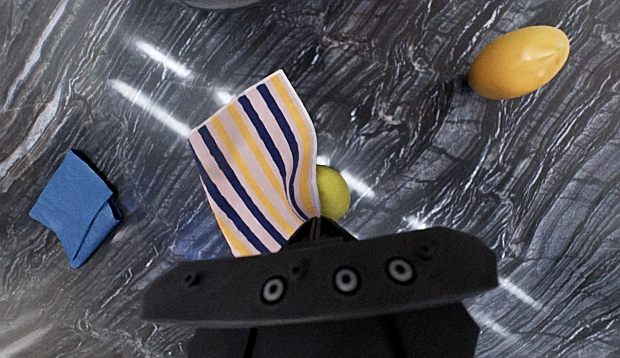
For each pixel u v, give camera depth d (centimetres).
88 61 19.0
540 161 18.3
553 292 19.7
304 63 18.3
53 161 20.3
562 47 9.2
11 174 20.8
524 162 18.4
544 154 18.2
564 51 9.3
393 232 19.6
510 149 18.3
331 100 18.6
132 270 21.2
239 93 18.8
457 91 18.0
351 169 19.1
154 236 20.6
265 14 18.0
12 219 21.4
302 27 18.0
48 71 19.2
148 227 20.5
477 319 20.3
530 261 19.4
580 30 16.7
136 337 22.4
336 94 18.5
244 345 5.2
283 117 18.7
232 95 18.8
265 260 5.1
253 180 19.3
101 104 19.4
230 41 18.3
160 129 19.4
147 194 20.2
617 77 17.0
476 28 17.3
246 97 18.7
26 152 20.4
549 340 20.3
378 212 19.4
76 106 19.5
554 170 18.3
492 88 13.3
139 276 21.3
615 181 18.1
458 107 18.2
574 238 18.9
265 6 17.9
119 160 19.9
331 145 19.0
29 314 22.9
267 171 19.2
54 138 20.0
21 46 19.1
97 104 19.4
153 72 18.9
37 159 20.4
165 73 18.8
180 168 19.7
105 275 21.6
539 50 9.8
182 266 5.4
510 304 20.0
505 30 17.1
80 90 19.3
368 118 18.6
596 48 16.8
